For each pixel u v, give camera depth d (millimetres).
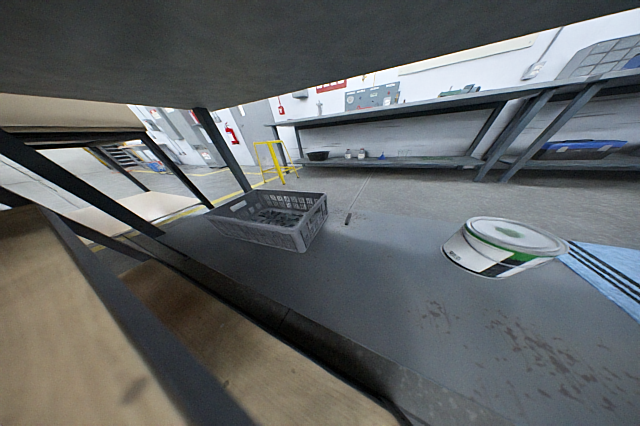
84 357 87
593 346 234
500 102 1310
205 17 196
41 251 190
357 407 256
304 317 460
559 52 1092
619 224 726
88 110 523
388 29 250
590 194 1013
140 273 575
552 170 1518
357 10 205
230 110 2566
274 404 266
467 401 298
